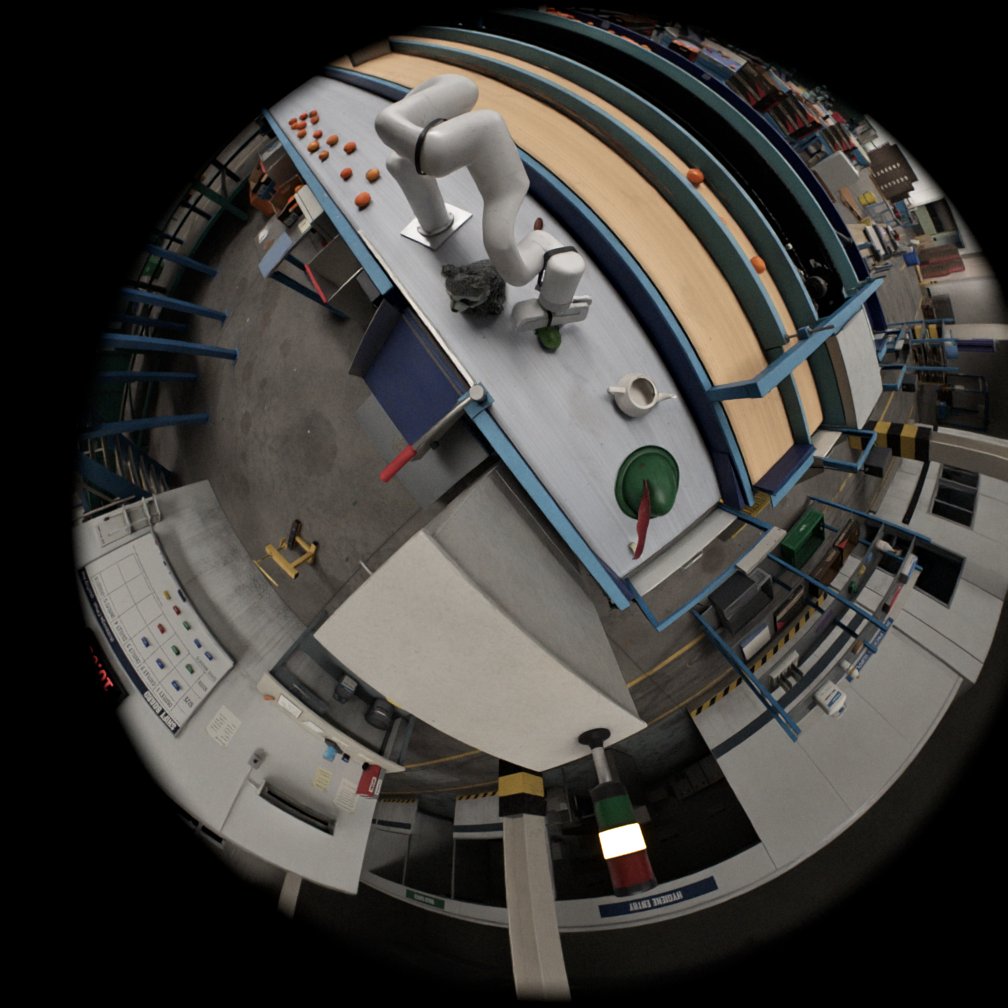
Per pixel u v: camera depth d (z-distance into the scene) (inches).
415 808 112.28
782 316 22.63
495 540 16.01
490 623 10.39
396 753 69.70
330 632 9.53
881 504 96.04
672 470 29.54
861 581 52.54
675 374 27.54
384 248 18.39
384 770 48.64
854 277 17.60
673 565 32.36
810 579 61.00
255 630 46.52
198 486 39.87
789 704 74.47
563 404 27.43
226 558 46.25
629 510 31.83
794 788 40.31
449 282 16.26
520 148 14.26
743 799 51.40
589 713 13.37
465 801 112.06
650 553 34.22
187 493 33.79
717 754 78.66
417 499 47.52
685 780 143.69
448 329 23.32
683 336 22.53
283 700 36.56
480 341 24.27
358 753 45.56
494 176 7.49
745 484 28.37
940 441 31.65
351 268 20.72
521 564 17.47
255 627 47.12
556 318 21.29
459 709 11.93
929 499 60.66
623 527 32.47
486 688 11.57
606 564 32.71
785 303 22.08
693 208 15.65
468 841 139.67
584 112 9.28
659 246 19.13
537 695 12.18
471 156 5.83
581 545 27.42
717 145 12.68
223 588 40.50
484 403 22.04
